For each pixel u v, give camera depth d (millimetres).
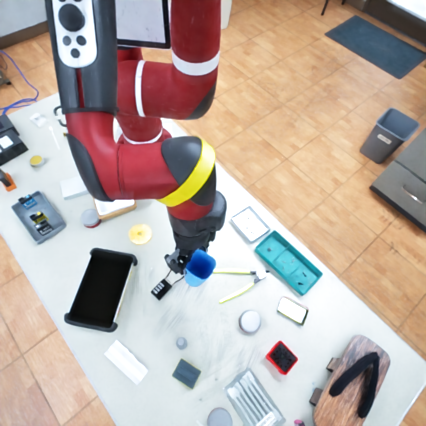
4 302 1587
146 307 839
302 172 2088
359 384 728
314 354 803
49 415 1367
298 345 812
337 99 2456
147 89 708
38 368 1452
